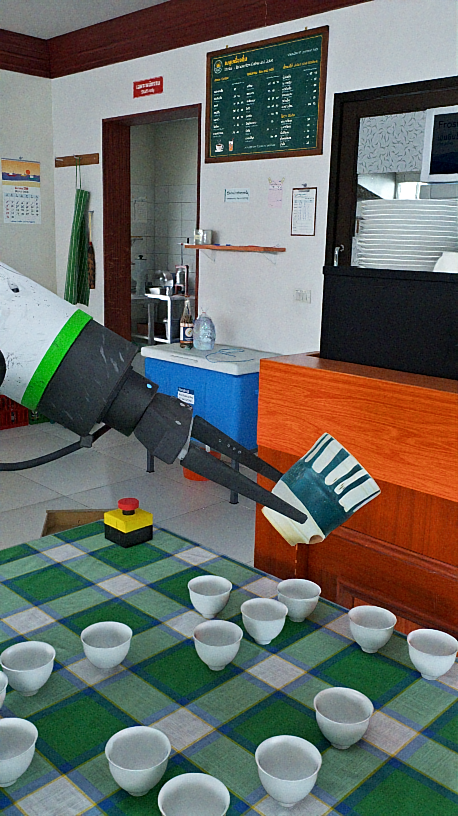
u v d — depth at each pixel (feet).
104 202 16.366
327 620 3.757
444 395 3.563
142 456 14.948
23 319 2.055
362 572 4.235
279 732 2.889
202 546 4.620
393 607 4.075
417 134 10.912
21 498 12.374
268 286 13.288
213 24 13.271
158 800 2.298
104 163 16.184
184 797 2.412
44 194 17.587
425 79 10.584
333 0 11.410
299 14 11.889
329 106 11.814
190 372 12.564
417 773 2.686
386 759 2.754
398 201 4.161
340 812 2.491
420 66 10.610
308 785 2.437
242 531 11.236
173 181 28.319
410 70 10.730
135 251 29.039
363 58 11.252
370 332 4.311
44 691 3.106
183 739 2.833
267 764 2.586
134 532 4.578
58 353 2.066
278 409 4.353
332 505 2.238
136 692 3.117
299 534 2.267
